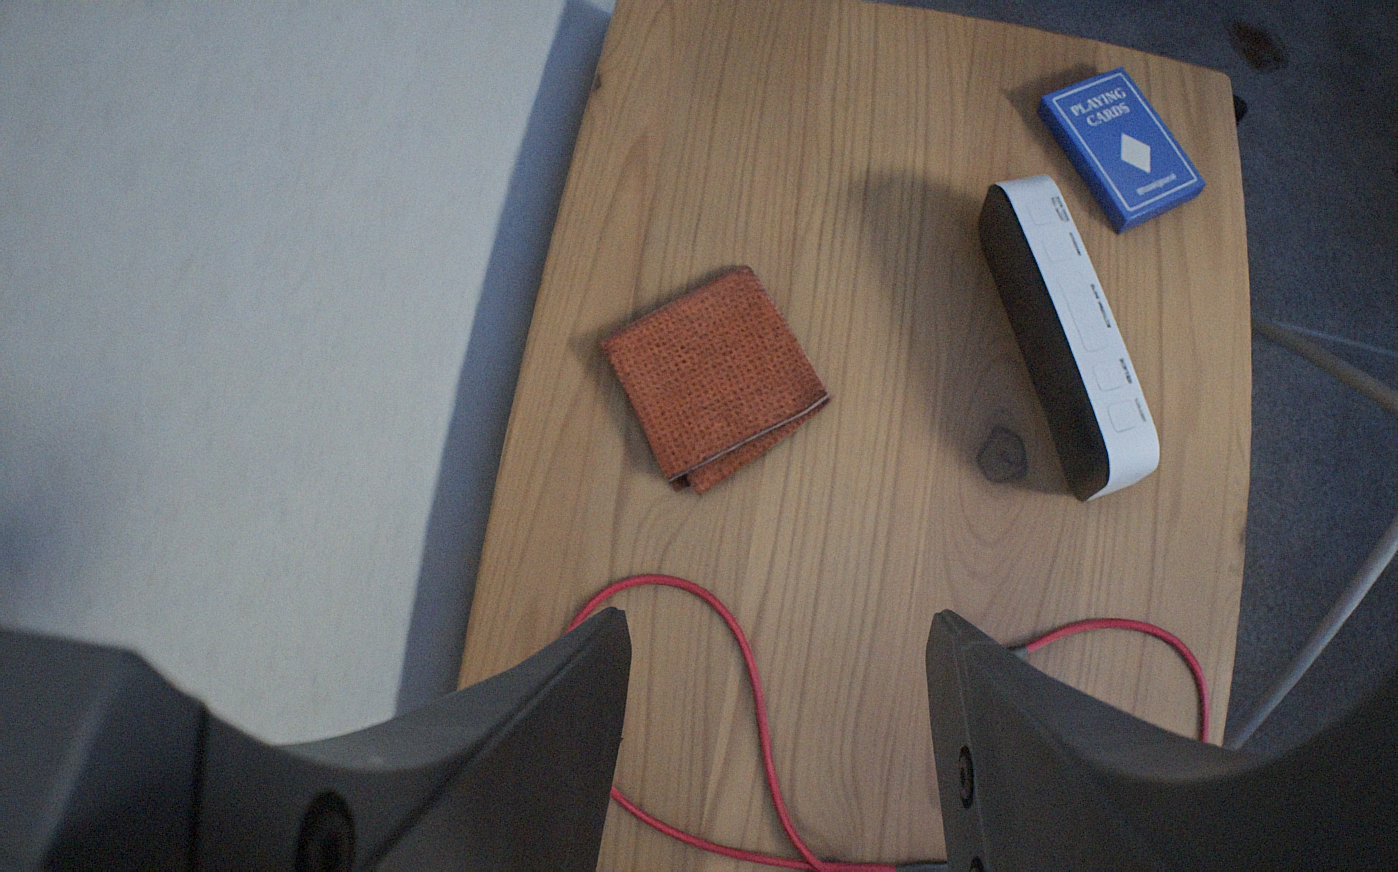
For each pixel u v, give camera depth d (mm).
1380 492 921
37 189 220
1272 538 931
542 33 603
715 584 496
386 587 515
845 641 482
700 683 487
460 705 94
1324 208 999
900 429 501
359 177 416
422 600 567
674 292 532
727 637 490
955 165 529
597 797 127
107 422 275
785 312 522
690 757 479
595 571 505
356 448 461
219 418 341
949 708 126
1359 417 942
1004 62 540
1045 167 523
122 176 258
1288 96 1036
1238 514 468
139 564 300
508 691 99
